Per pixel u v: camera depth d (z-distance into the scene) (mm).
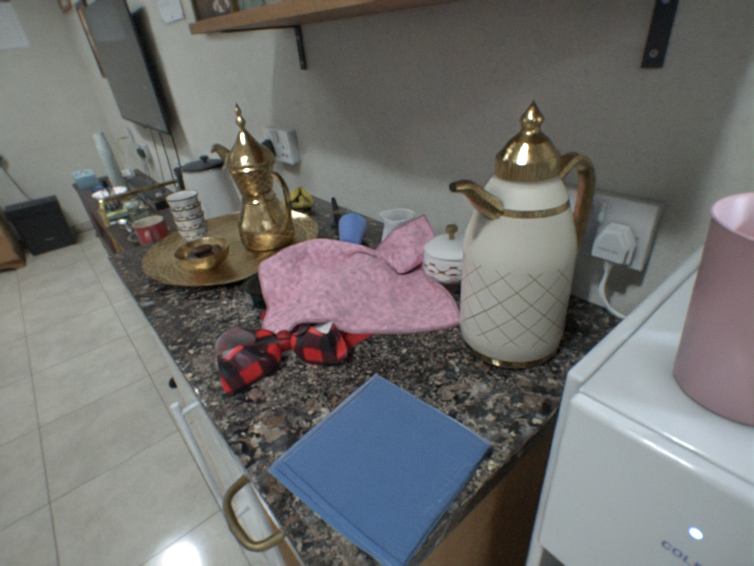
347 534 354
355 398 484
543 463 518
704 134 458
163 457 1506
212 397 516
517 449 420
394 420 451
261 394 513
